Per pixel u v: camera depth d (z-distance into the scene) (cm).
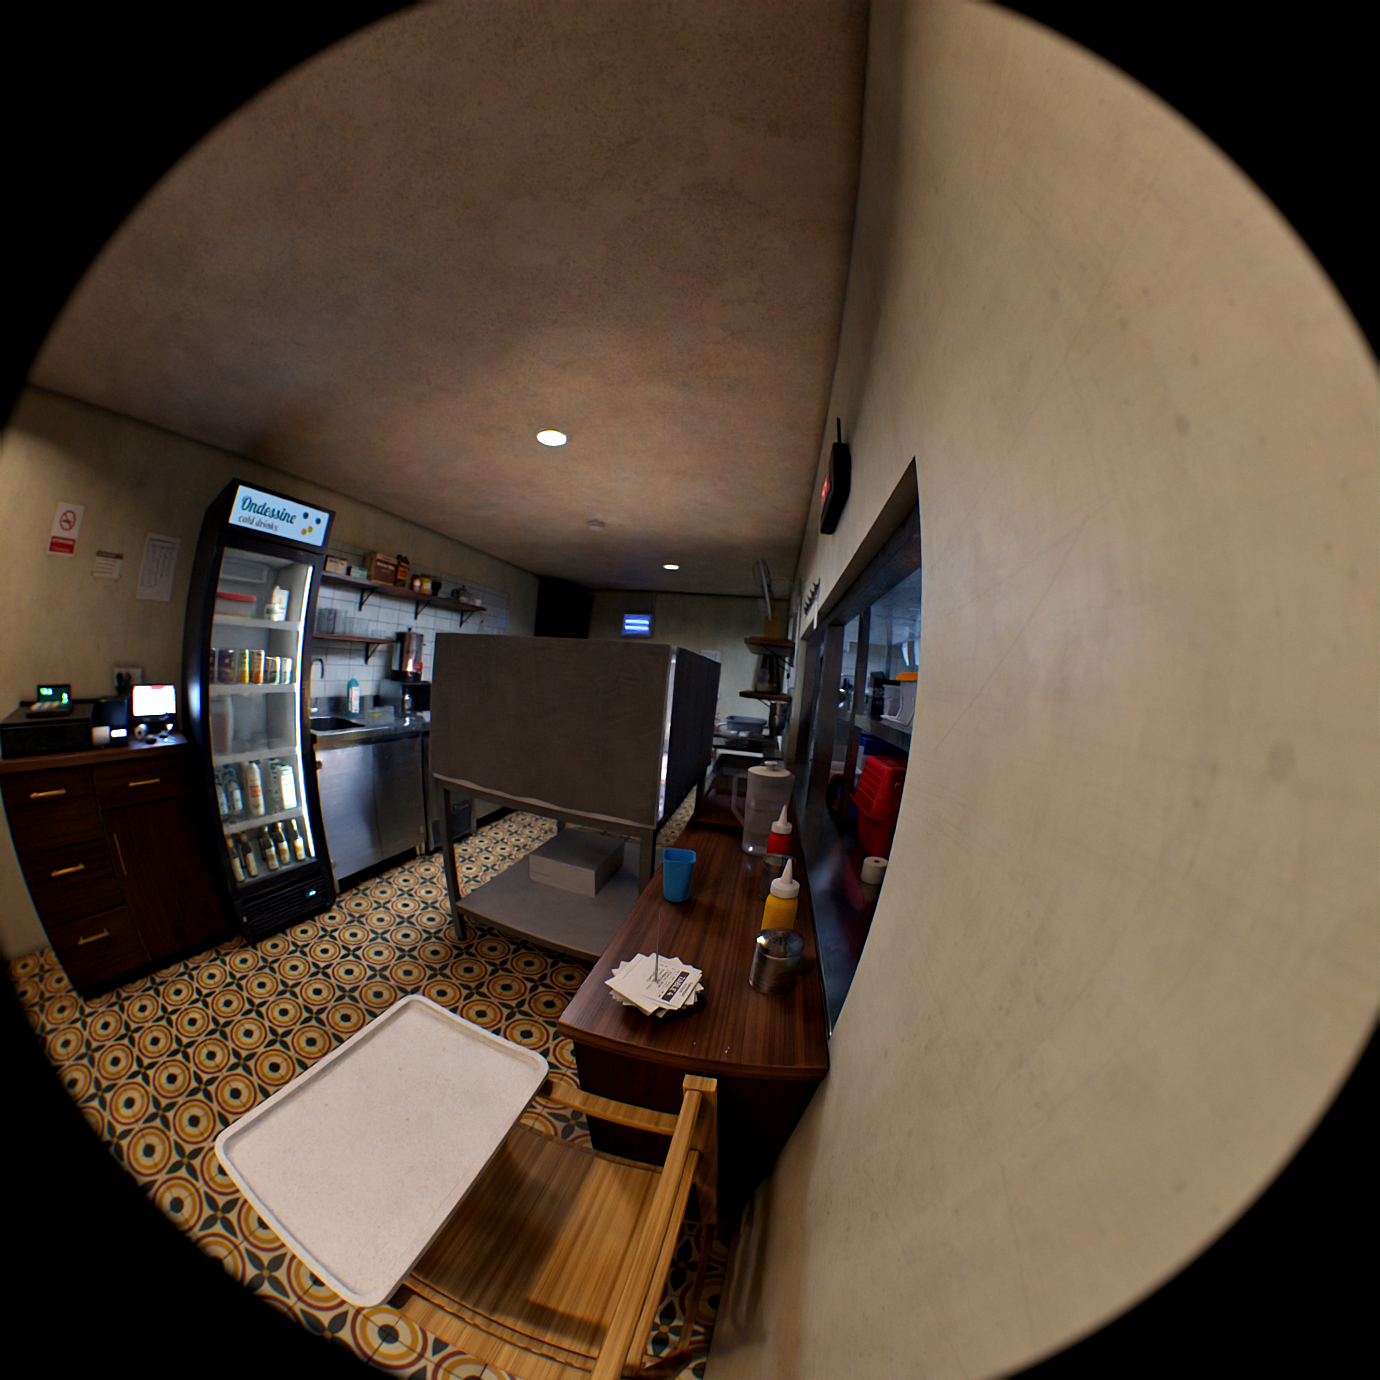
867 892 93.9
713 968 55.5
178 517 56.3
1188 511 5.5
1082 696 12.8
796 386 103.6
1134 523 8.5
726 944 62.7
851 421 72.5
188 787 59.8
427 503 201.3
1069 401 10.4
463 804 249.7
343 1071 20.1
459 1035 36.6
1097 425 9.1
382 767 177.0
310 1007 65.6
